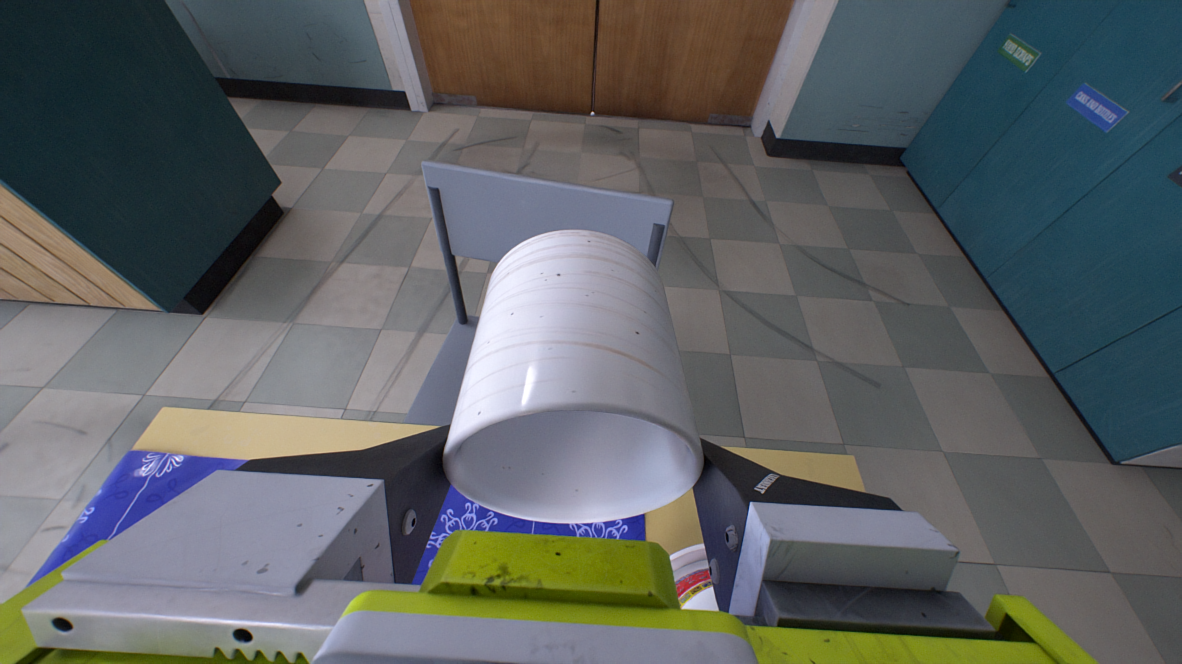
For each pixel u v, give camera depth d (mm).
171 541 71
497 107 2374
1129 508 1167
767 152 2208
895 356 1447
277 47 2088
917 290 1648
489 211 668
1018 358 1468
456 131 2200
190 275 1326
